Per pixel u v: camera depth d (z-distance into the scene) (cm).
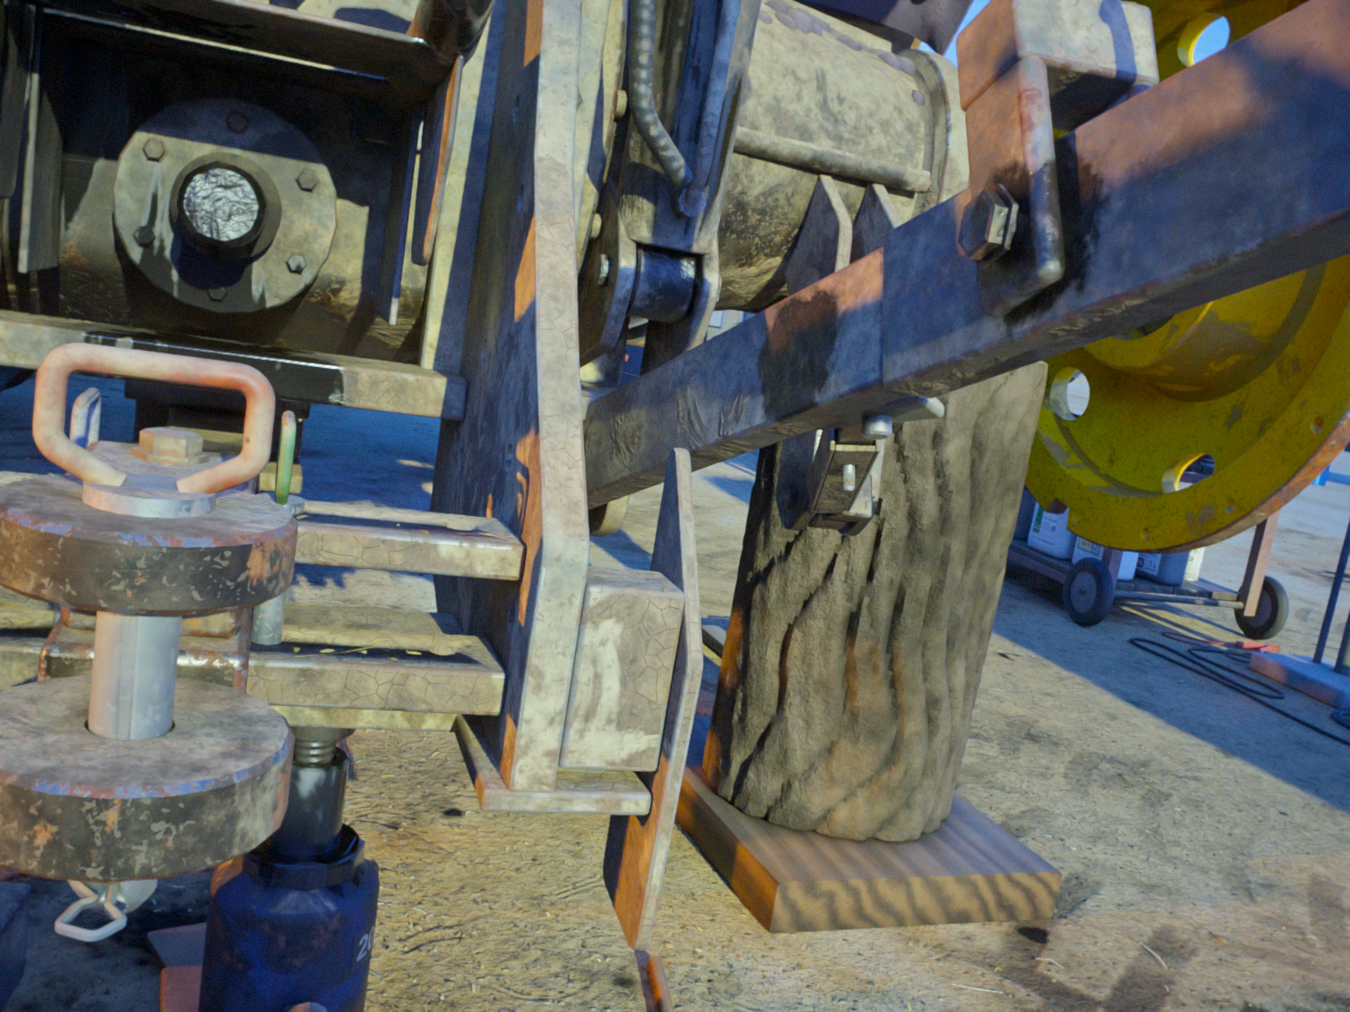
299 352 106.7
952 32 262.0
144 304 111.6
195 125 97.1
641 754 79.1
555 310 83.5
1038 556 391.3
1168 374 173.1
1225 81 57.7
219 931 90.7
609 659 77.1
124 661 49.7
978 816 184.2
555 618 75.4
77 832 45.7
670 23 114.6
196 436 59.7
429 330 110.5
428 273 111.5
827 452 108.8
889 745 166.4
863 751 165.4
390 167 108.6
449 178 108.2
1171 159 59.9
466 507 101.5
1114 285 62.1
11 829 45.8
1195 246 58.0
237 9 77.3
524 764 76.9
